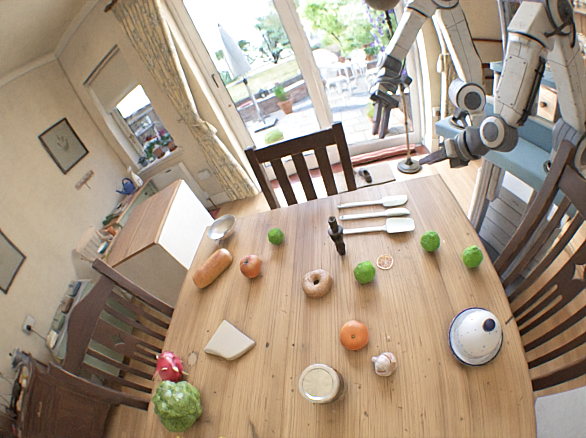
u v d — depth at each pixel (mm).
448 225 587
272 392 448
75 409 761
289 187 984
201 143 1991
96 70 1378
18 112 779
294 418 389
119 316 550
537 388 235
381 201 743
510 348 305
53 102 1189
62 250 1386
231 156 2116
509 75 204
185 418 374
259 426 392
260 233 861
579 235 673
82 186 1685
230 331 586
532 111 353
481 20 933
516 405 215
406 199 710
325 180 934
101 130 1899
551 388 438
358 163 2260
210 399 467
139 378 1339
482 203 812
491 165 668
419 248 579
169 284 1365
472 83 437
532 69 159
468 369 328
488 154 474
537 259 645
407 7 367
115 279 571
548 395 426
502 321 353
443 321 424
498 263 498
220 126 1989
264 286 681
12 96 643
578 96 138
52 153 1278
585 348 406
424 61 1412
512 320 340
